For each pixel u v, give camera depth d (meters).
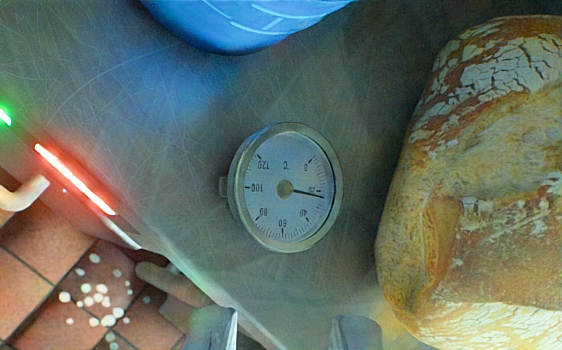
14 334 1.050
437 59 0.275
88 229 0.601
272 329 0.269
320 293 0.280
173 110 0.226
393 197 0.273
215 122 0.235
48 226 1.042
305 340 0.281
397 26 0.273
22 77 0.197
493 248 0.227
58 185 0.412
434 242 0.237
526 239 0.223
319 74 0.256
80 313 1.101
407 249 0.265
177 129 0.228
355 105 0.269
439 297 0.244
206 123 0.234
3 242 1.009
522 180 0.225
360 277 0.291
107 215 0.380
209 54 0.229
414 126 0.268
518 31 0.243
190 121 0.230
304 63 0.251
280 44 0.244
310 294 0.277
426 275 0.243
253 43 0.209
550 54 0.230
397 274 0.270
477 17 0.297
